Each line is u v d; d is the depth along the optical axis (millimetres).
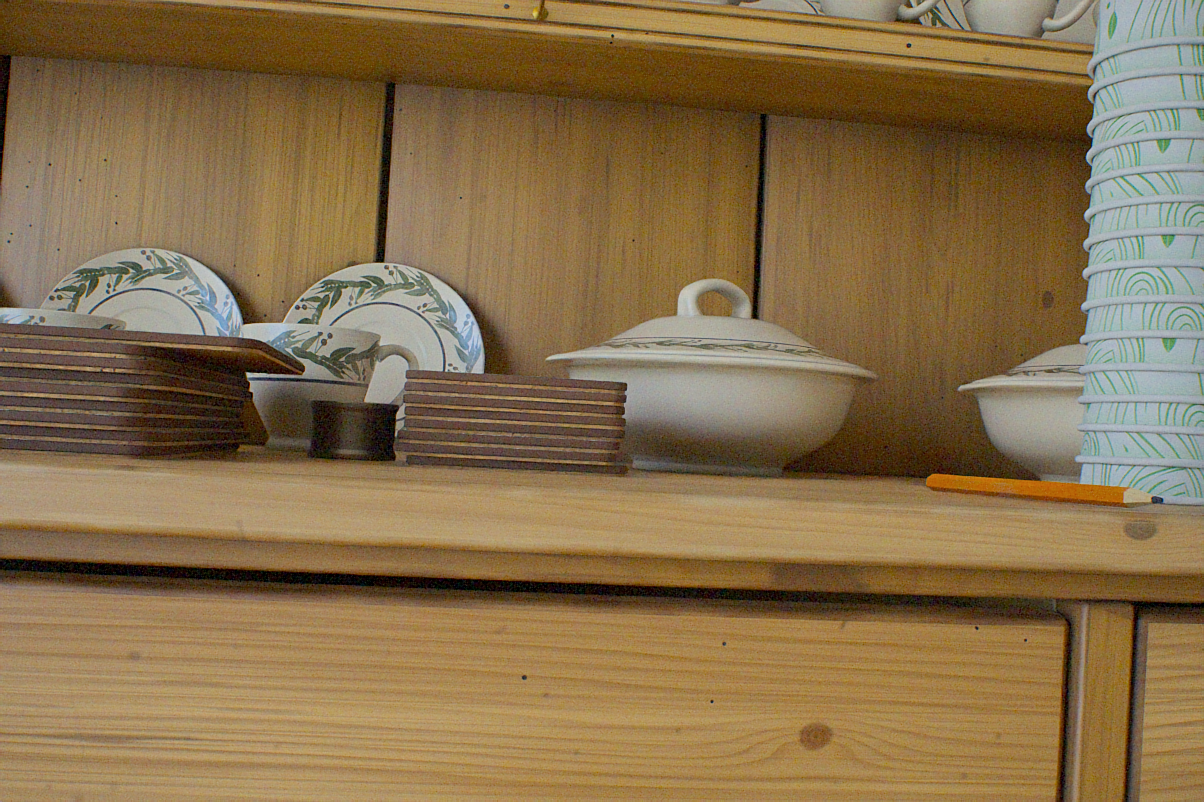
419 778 437
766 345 688
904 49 742
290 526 406
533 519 416
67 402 458
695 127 897
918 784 459
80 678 423
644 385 682
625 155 890
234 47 801
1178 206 562
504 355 876
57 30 778
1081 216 932
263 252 857
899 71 748
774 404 676
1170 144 565
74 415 453
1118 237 577
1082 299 931
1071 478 757
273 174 859
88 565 781
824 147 909
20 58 840
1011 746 464
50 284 839
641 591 859
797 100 861
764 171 909
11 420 452
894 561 433
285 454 650
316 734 433
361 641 435
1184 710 473
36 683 421
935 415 914
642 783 446
